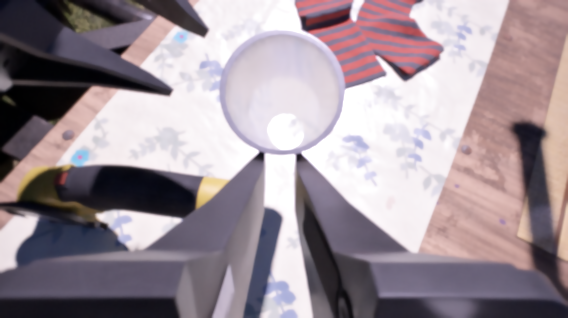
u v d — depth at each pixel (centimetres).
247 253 9.9
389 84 51.7
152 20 62.9
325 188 9.8
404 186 45.6
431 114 50.3
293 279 40.0
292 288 39.6
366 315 5.4
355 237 7.8
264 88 18.9
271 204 43.1
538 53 56.7
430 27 56.8
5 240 39.0
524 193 46.8
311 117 23.9
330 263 7.5
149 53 50.2
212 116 47.1
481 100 52.1
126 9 71.8
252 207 9.9
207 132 46.1
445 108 50.9
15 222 39.8
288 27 54.2
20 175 41.9
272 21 54.4
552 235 44.7
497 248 43.6
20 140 59.0
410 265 5.2
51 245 39.2
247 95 16.2
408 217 44.0
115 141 44.5
